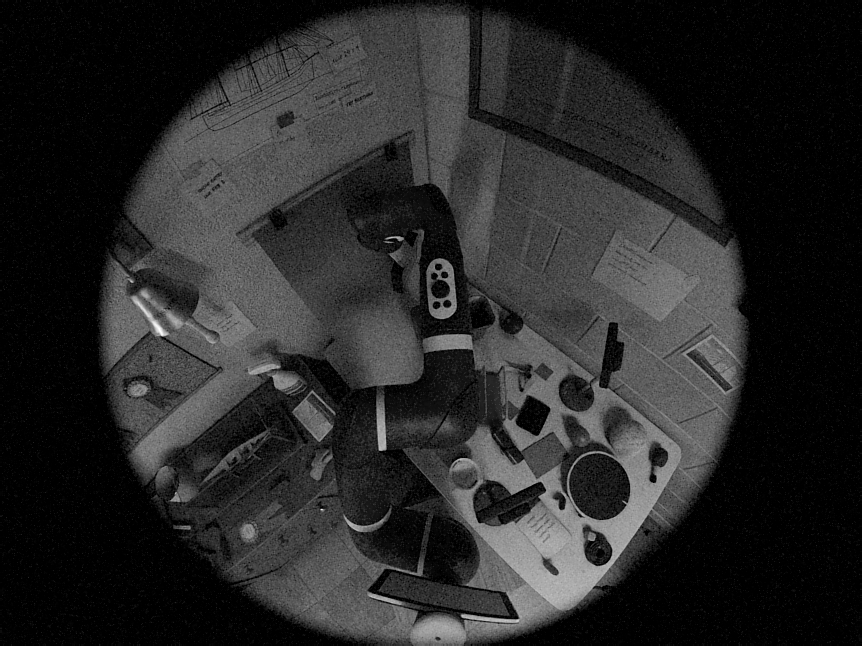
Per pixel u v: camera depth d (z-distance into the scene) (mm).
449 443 437
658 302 607
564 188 618
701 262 478
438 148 831
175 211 506
